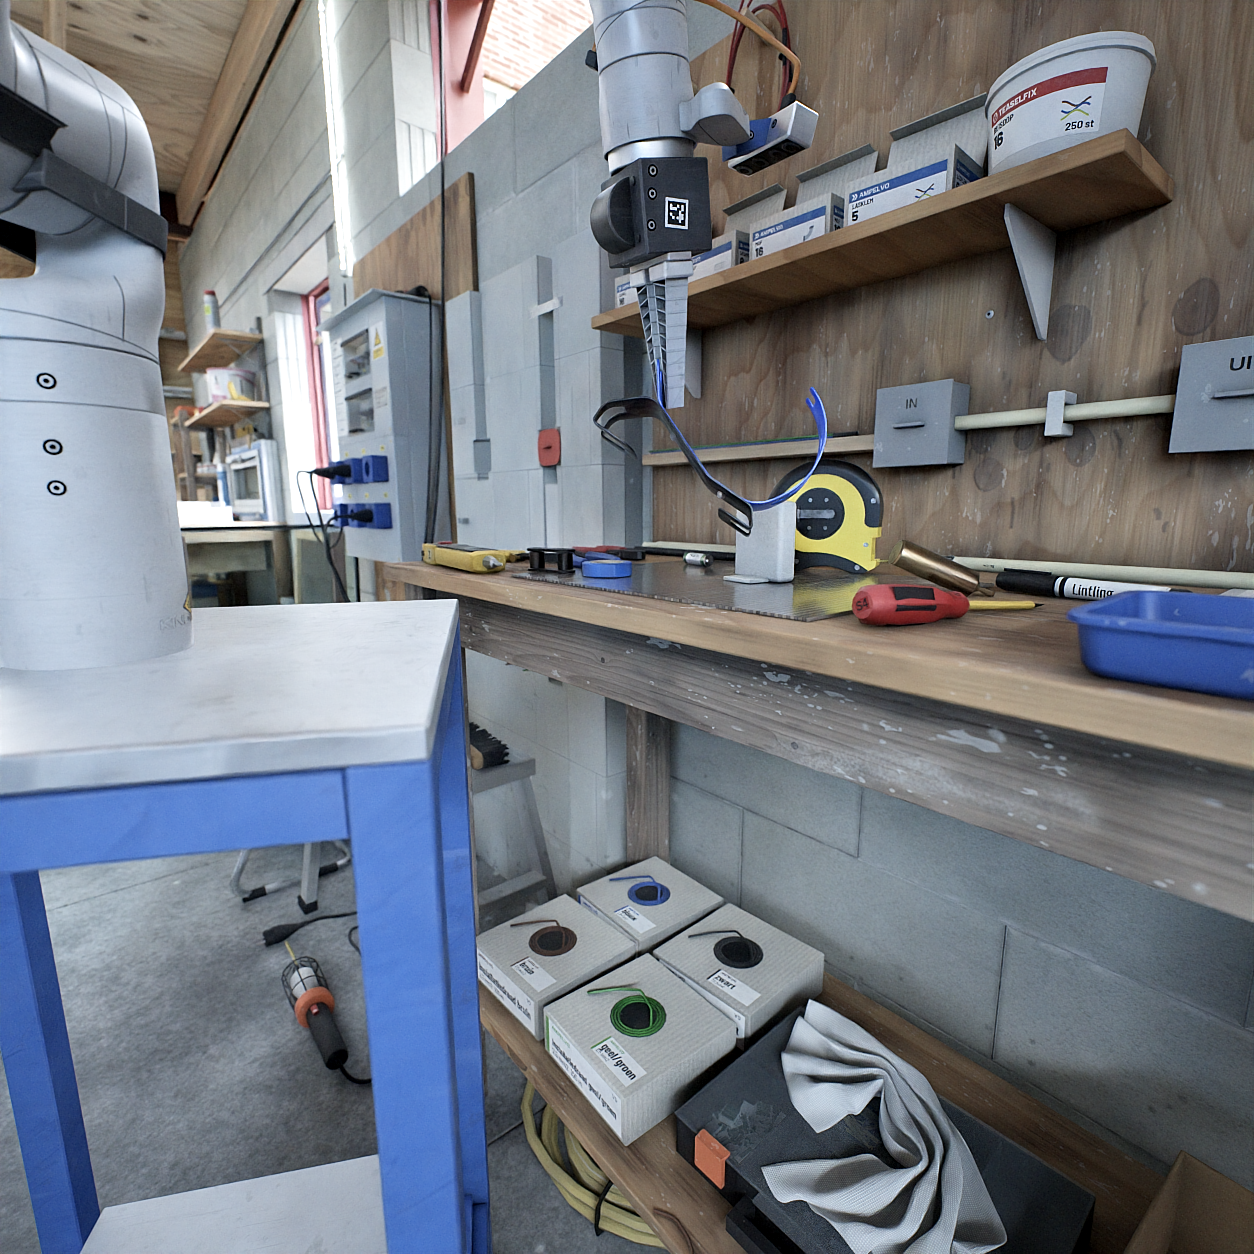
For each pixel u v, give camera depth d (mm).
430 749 280
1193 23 611
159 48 2895
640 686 603
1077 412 689
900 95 816
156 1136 1023
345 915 1560
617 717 1324
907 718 409
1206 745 268
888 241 729
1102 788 334
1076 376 713
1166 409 636
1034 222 674
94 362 359
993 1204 613
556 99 1345
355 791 273
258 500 3446
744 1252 640
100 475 366
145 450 385
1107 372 692
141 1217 598
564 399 1278
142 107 3323
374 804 276
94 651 374
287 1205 607
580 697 1359
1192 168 624
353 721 279
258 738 262
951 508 829
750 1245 625
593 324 1080
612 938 1006
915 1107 693
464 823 643
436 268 1782
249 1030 1228
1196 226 626
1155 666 290
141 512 384
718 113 477
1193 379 603
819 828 1065
